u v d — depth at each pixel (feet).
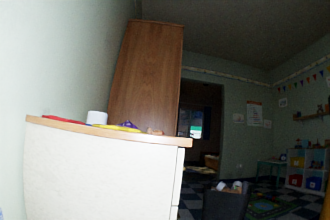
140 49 4.424
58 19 1.311
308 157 5.738
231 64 10.987
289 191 5.828
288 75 8.874
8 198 0.723
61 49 1.563
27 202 0.904
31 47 1.021
